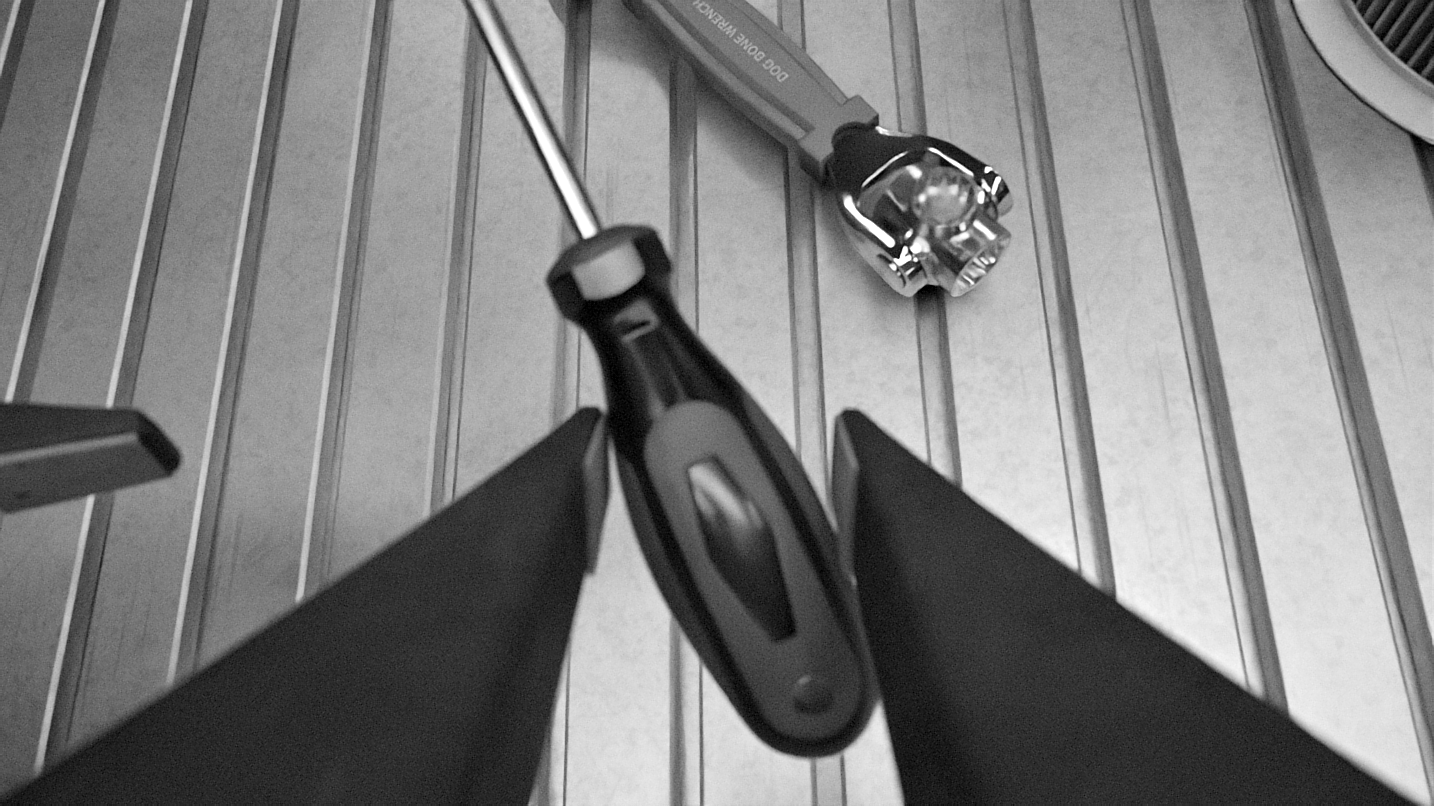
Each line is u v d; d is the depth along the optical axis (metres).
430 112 0.424
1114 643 0.101
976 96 0.393
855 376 0.361
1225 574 0.323
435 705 0.090
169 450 0.158
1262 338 0.347
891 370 0.360
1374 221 0.355
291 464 0.378
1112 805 0.078
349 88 0.434
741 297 0.377
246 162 0.428
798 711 0.156
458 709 0.090
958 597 0.110
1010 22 0.416
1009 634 0.102
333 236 0.410
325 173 0.421
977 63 0.398
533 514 0.129
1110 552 0.330
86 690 0.359
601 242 0.157
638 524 0.160
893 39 0.408
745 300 0.376
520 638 0.105
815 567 0.157
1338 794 0.080
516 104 0.165
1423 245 0.350
